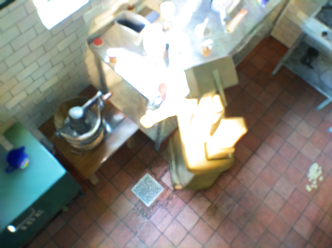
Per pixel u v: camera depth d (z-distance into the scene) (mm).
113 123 2284
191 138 1736
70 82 2185
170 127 2581
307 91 3049
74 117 1891
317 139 2842
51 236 2366
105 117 2300
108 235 2395
